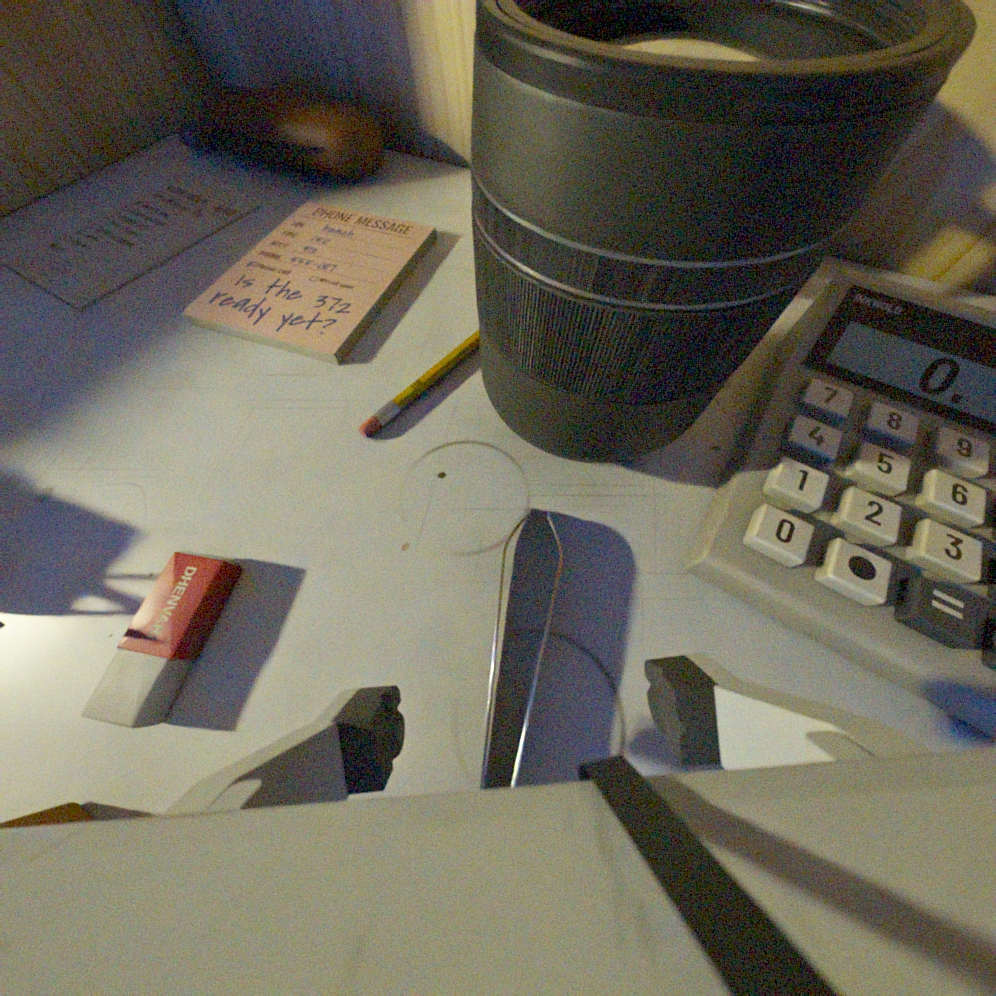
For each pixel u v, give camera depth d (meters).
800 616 0.124
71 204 0.274
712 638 0.134
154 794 0.114
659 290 0.076
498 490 0.162
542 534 0.153
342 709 0.081
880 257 0.230
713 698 0.072
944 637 0.112
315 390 0.189
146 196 0.275
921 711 0.123
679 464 0.168
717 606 0.139
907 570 0.125
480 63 0.070
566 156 0.064
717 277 0.073
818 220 0.068
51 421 0.181
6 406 0.186
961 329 0.150
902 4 0.070
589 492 0.161
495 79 0.067
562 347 0.095
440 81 0.259
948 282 0.226
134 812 0.112
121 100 0.291
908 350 0.154
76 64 0.266
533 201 0.073
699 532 0.147
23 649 0.134
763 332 0.096
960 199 0.198
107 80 0.281
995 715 0.108
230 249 0.246
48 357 0.201
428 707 0.125
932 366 0.152
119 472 0.168
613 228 0.068
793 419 0.150
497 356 0.119
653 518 0.156
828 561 0.122
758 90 0.051
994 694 0.108
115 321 0.214
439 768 0.117
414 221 0.260
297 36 0.276
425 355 0.200
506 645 0.133
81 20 0.260
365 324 0.207
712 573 0.133
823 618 0.119
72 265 0.237
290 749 0.067
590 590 0.142
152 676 0.119
